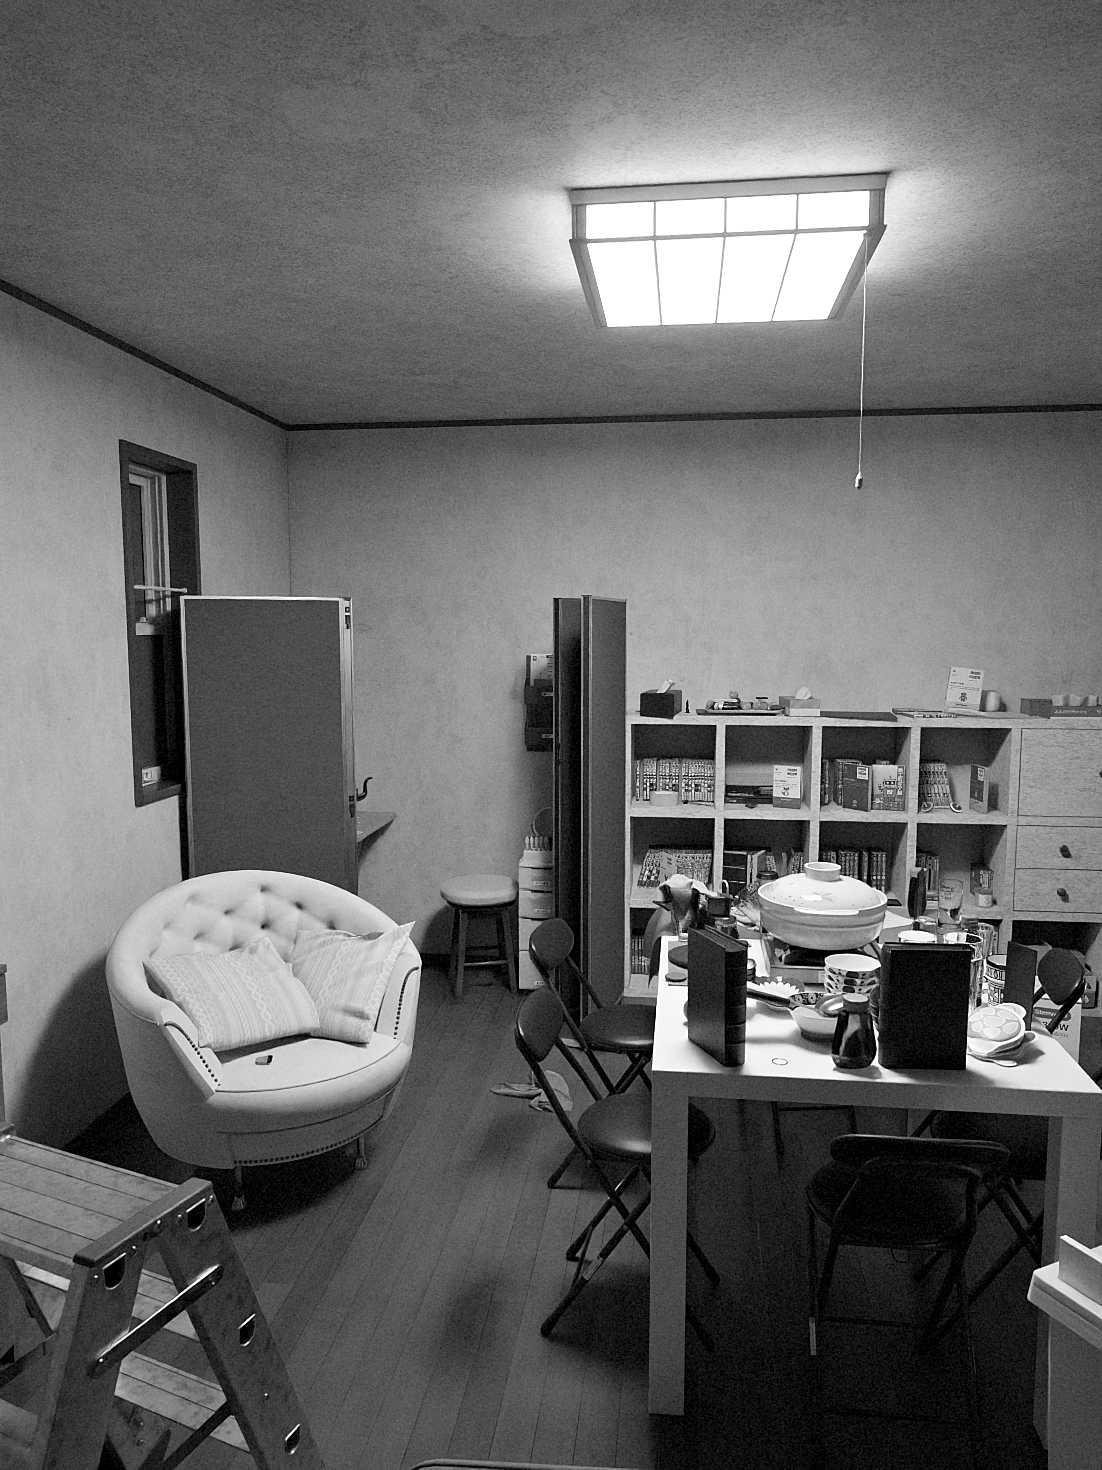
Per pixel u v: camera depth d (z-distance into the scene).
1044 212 2.219
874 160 1.971
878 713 4.247
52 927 2.905
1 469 2.664
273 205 2.180
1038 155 1.951
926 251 2.449
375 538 4.550
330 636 3.785
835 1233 1.884
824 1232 2.630
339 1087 2.643
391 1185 2.853
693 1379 2.117
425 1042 3.835
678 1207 1.968
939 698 4.326
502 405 4.148
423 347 3.287
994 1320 2.296
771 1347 2.211
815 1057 1.998
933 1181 2.027
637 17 1.508
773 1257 2.526
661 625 4.437
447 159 1.966
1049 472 4.179
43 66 1.639
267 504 4.358
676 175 2.036
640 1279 2.441
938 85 1.698
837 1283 2.426
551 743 4.482
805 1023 2.053
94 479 3.083
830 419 4.262
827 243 2.123
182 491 3.683
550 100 1.746
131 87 1.703
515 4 1.476
